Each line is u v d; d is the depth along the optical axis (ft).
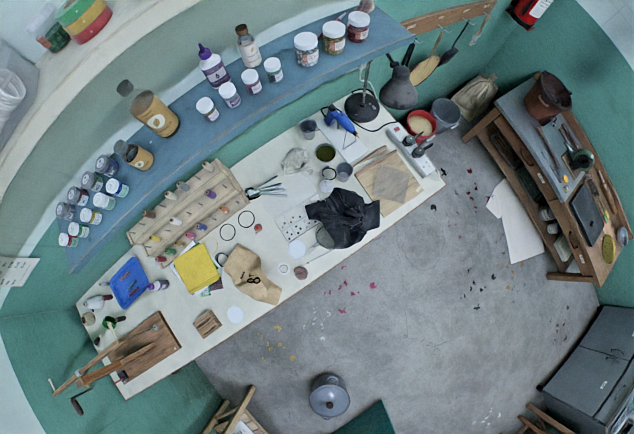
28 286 1.654
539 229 4.969
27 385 1.359
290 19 1.519
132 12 0.561
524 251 5.303
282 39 1.628
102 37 0.551
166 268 2.859
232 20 1.263
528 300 5.176
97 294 2.811
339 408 4.318
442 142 5.654
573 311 5.097
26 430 0.967
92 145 1.319
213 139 1.500
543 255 5.307
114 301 2.802
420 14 2.156
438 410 4.888
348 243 2.771
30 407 1.218
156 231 2.656
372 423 4.305
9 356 1.313
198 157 1.525
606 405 2.567
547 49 3.254
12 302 1.521
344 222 2.656
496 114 4.168
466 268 5.296
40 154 0.988
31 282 1.667
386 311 5.205
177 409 3.572
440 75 4.227
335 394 4.354
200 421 3.834
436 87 4.757
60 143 1.076
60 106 0.568
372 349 5.108
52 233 1.557
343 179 2.817
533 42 3.435
